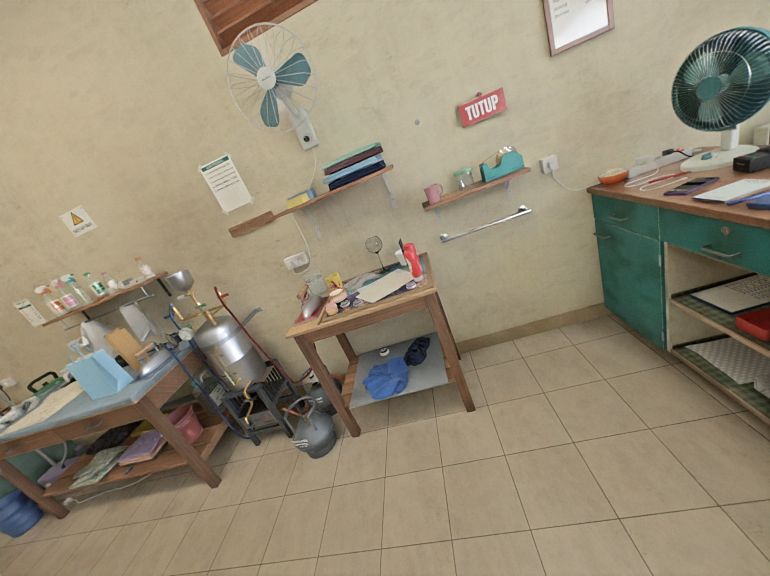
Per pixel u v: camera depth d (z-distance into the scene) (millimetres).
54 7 1463
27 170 1810
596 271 1796
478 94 1456
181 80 1550
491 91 1467
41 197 1875
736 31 1057
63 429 1748
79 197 1855
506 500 1210
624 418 1314
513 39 1379
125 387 1705
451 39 1396
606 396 1433
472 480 1328
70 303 2040
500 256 1804
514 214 1624
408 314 2017
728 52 1063
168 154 1708
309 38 1436
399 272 1649
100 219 1905
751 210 865
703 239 1033
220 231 1876
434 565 1114
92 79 1580
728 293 1209
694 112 1225
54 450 2651
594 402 1430
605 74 1405
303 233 1839
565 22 1329
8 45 1545
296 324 1564
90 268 2061
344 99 1529
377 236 1811
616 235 1505
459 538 1158
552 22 1332
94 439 2835
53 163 1780
